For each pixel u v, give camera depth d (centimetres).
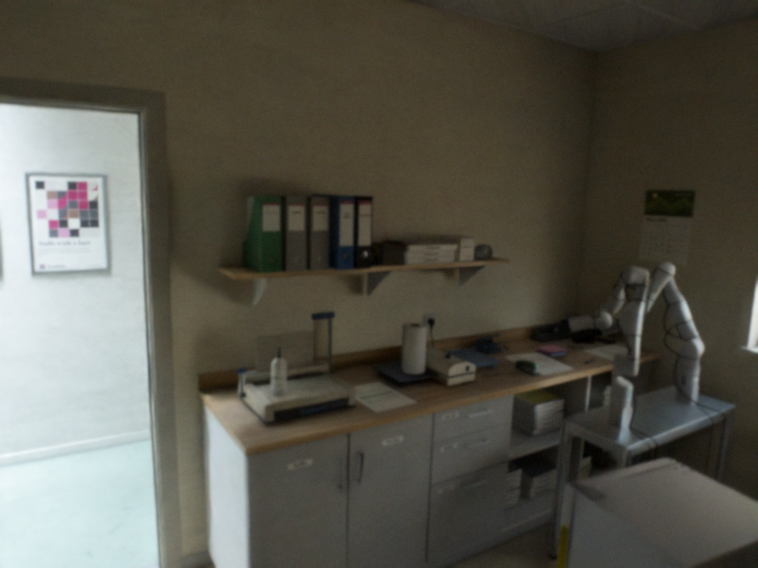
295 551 205.8
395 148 276.2
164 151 217.0
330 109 254.1
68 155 329.2
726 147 283.4
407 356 255.6
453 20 283.1
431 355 266.1
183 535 247.2
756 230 273.7
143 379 373.7
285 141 244.9
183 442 240.8
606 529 158.0
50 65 192.8
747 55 271.0
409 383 256.1
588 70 343.7
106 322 355.5
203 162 227.3
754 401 279.1
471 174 305.2
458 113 294.0
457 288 312.4
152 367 228.7
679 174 306.3
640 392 328.2
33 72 190.4
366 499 220.1
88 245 342.4
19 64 187.7
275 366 210.4
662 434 240.0
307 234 231.6
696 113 295.6
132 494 310.8
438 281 304.2
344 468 212.0
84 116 330.5
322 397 215.8
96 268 346.9
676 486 172.5
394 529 230.7
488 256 297.2
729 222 284.9
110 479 325.8
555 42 324.6
